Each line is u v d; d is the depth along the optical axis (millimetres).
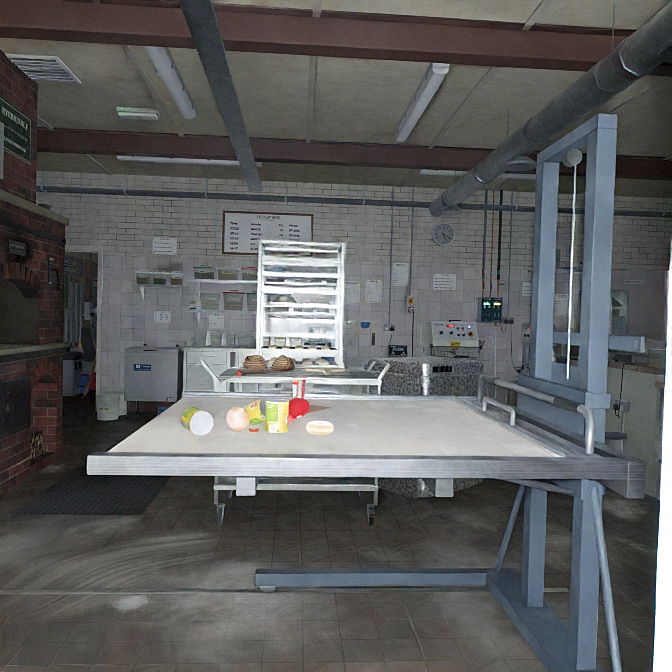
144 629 2417
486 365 7955
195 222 7639
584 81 3333
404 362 4318
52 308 4908
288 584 2758
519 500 2644
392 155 5983
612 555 3329
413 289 7858
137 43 3408
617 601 2776
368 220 7792
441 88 4465
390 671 2176
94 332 10730
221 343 7665
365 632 2441
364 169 6963
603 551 1929
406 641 2381
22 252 4330
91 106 5071
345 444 1806
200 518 3744
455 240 7879
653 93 4448
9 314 4645
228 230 7658
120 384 7631
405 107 4887
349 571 2798
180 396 7355
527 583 2483
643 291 8190
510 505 4185
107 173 7474
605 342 2018
